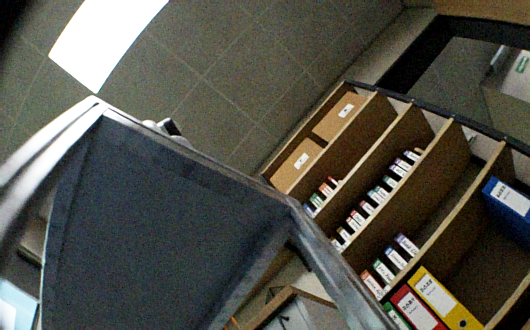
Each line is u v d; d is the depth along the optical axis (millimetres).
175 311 617
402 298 815
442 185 1144
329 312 829
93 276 494
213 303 648
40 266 1571
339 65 2383
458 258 976
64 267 456
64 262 452
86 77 1629
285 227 549
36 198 167
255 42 2043
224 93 2140
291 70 2254
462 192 1148
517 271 803
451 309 685
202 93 2074
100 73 1668
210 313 646
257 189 518
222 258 598
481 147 1173
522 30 1286
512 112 2959
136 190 464
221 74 2063
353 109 1519
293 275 1601
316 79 2368
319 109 1730
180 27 1776
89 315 527
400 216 1113
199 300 628
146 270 539
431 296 752
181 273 576
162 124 1031
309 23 2116
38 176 158
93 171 415
